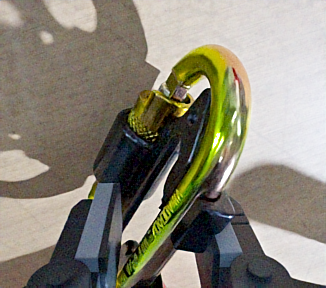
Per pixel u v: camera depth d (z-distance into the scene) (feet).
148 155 0.360
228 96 0.241
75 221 0.290
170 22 0.371
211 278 0.241
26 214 0.500
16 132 0.416
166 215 0.263
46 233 0.533
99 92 0.405
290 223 0.648
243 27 0.392
